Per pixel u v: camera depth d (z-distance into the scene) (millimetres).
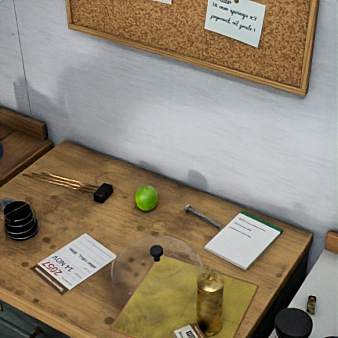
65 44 1584
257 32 1271
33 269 1363
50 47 1617
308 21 1200
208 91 1426
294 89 1288
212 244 1415
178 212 1512
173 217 1498
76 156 1686
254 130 1413
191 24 1346
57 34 1581
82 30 1507
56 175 1622
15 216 1405
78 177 1616
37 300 1298
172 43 1396
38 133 1769
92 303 1292
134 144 1633
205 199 1549
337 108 1279
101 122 1656
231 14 1283
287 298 1446
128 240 1436
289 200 1460
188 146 1539
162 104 1516
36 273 1354
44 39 1613
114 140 1664
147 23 1404
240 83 1371
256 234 1441
